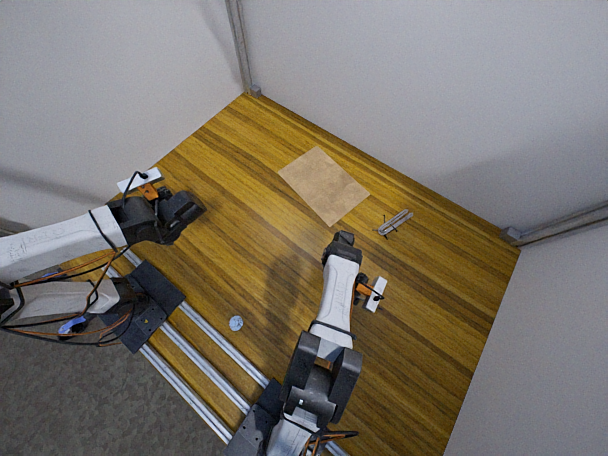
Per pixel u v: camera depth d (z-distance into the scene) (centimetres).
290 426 35.8
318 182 88.9
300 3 66.9
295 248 78.5
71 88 59.3
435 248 78.9
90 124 66.9
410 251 78.4
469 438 54.5
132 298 57.7
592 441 37.1
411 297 72.5
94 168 74.6
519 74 49.9
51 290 42.5
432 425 60.0
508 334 62.7
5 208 62.4
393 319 70.0
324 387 32.7
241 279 74.3
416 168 84.9
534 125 54.8
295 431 36.0
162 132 86.6
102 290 51.9
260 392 62.5
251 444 56.2
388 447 58.2
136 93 72.0
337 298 38.3
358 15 60.1
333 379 32.1
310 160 92.9
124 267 75.5
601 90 44.7
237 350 65.8
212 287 73.2
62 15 51.3
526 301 64.2
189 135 97.4
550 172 59.9
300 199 86.0
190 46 77.0
